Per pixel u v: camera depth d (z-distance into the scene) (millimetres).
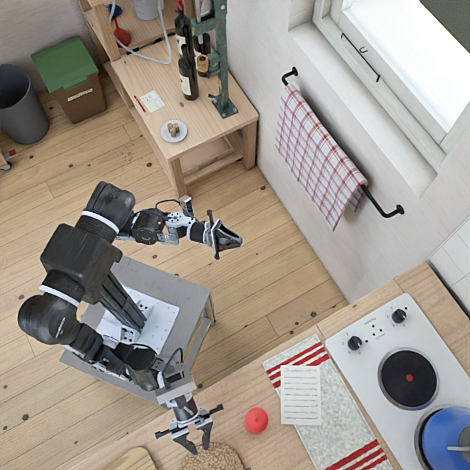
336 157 1570
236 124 2196
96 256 1124
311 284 2378
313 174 1778
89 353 1223
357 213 1790
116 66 2325
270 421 1299
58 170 2627
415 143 1433
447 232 1335
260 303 2343
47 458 2089
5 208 2542
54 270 1130
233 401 1318
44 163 2644
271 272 2402
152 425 1296
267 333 2288
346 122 1551
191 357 2111
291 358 1357
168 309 1851
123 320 1643
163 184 2591
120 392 2191
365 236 1820
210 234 1326
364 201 1694
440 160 1373
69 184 2594
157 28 2414
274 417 1302
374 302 1421
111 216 1196
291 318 2314
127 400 2177
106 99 2804
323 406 1308
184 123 2200
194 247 2454
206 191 2574
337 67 1560
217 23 1752
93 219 1174
